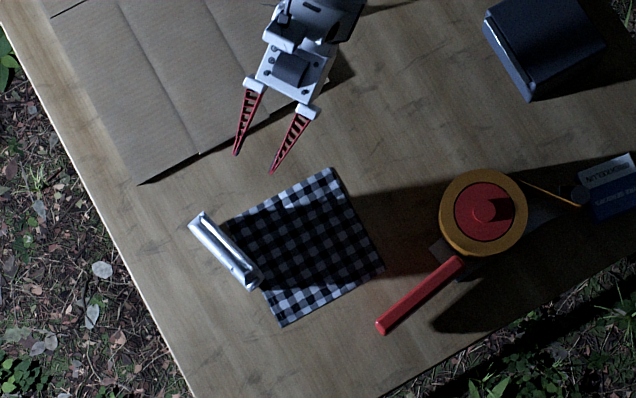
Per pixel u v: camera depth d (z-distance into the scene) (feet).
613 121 5.157
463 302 4.963
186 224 5.053
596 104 5.177
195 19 5.261
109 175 5.109
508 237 4.851
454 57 5.235
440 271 4.845
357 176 5.101
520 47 4.985
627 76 5.208
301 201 5.072
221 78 5.191
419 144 5.136
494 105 5.178
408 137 5.144
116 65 5.208
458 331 4.932
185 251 5.023
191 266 5.007
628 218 5.049
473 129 5.151
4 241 7.560
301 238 5.031
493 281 4.984
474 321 4.942
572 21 5.013
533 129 5.150
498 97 5.187
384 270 4.996
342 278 4.988
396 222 5.050
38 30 5.277
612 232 5.034
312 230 5.039
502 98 5.186
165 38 5.239
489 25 5.010
